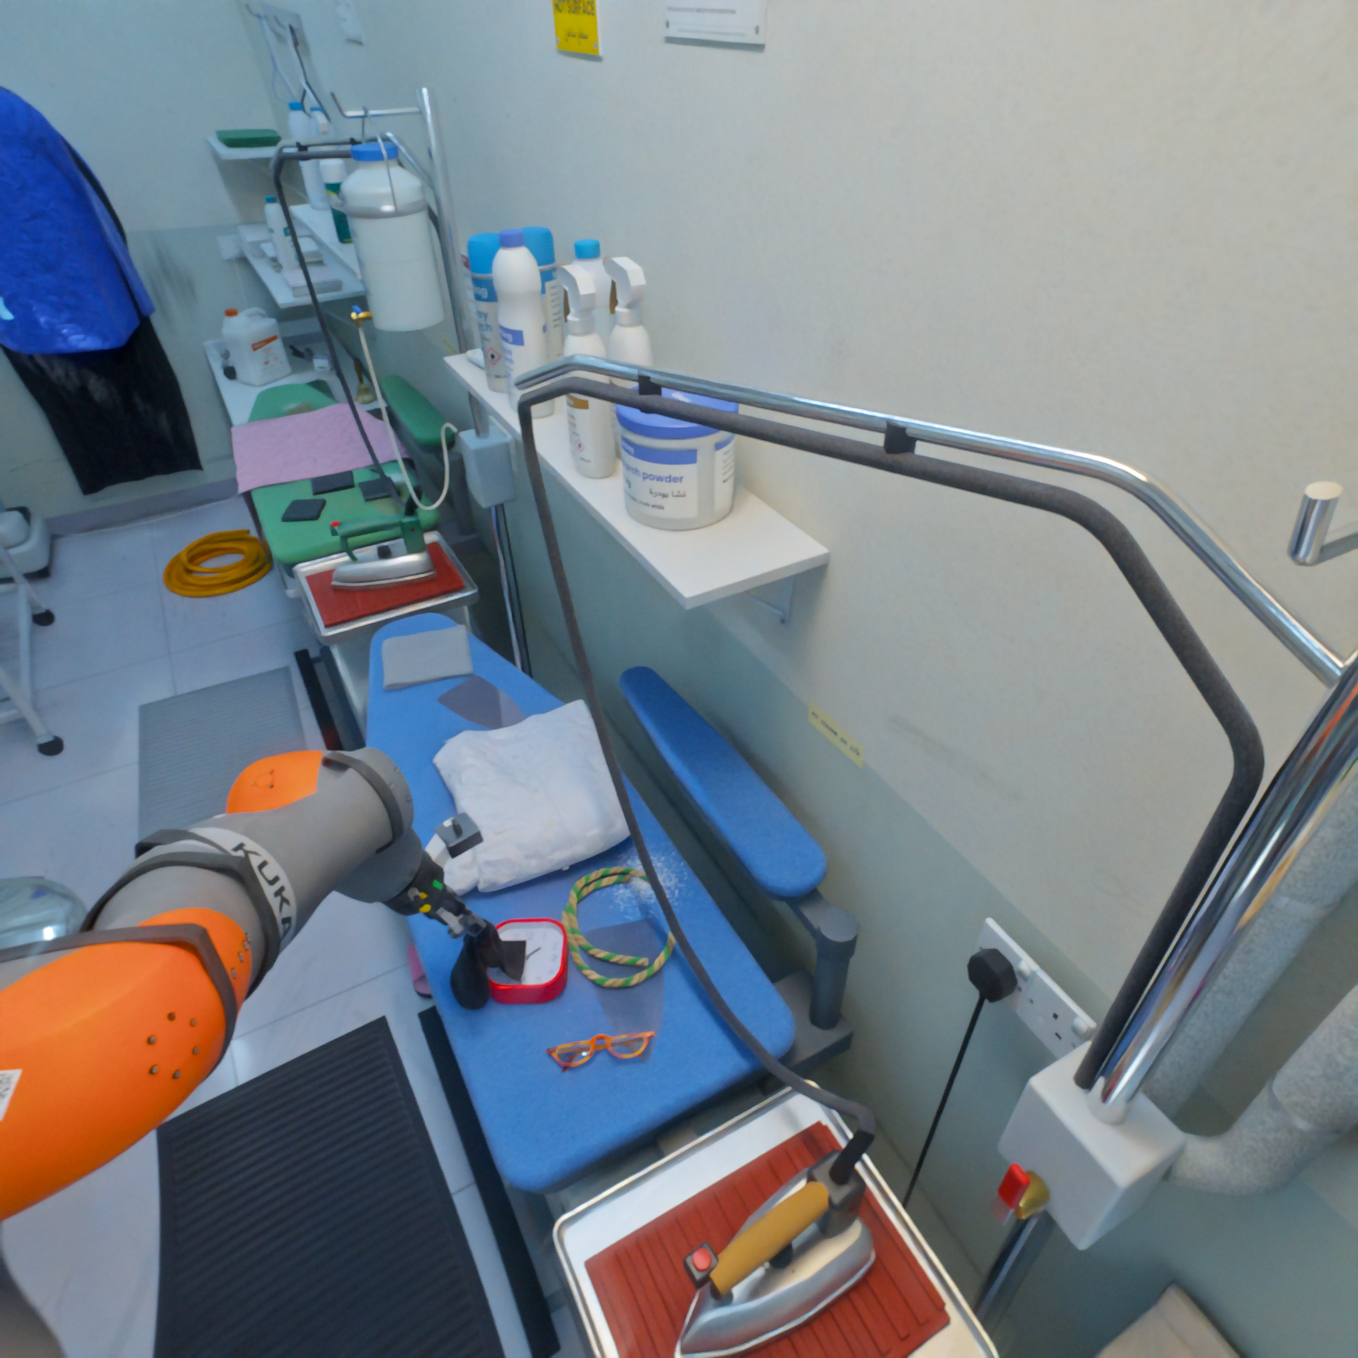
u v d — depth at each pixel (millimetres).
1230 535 612
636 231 1227
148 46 3411
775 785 1404
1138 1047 669
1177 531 484
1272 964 642
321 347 3851
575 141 1303
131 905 611
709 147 1010
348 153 1732
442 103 1769
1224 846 553
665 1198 1018
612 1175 1172
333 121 2699
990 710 892
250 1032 2148
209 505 4319
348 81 2376
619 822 1346
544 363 1338
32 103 3374
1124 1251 990
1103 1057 726
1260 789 654
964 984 1100
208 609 3606
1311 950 663
